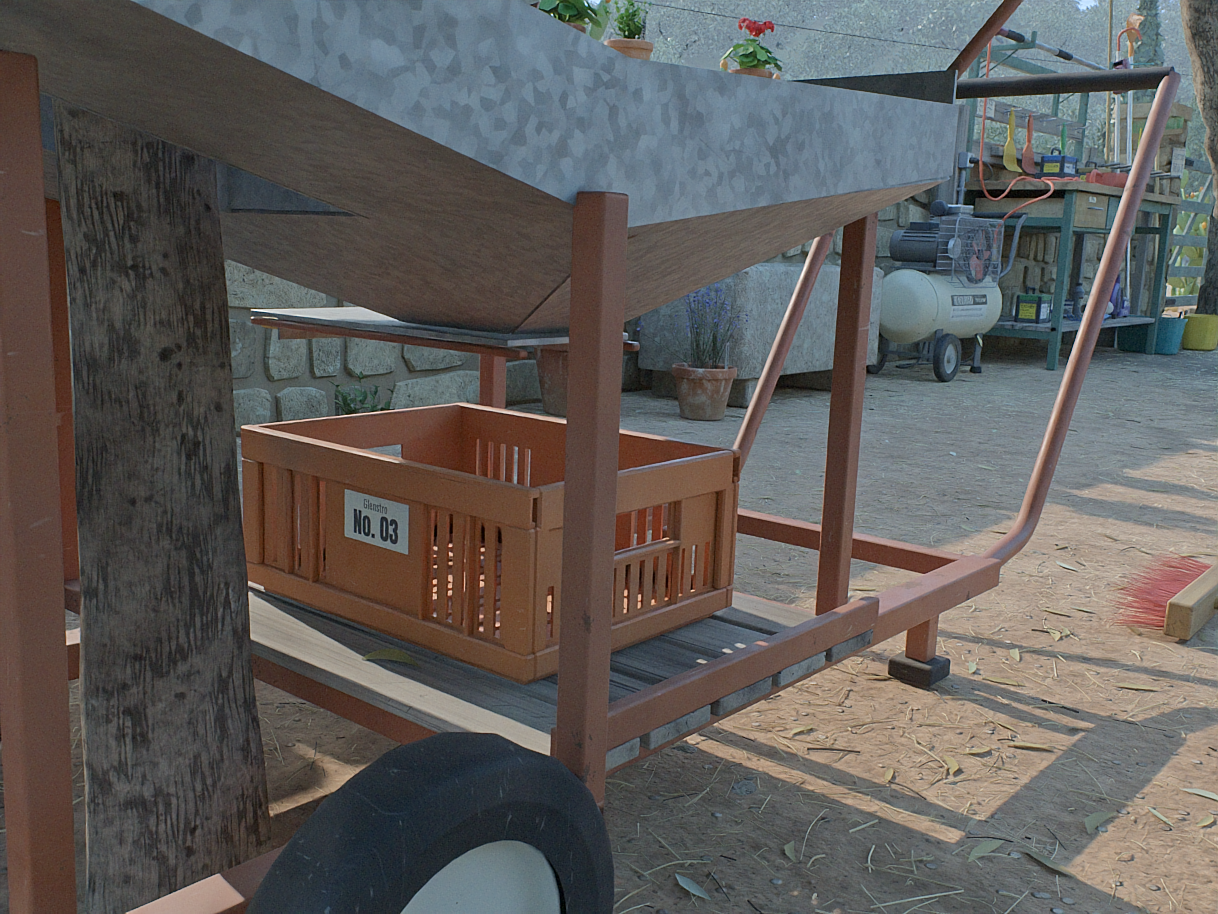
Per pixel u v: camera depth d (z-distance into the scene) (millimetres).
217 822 904
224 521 894
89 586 865
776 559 2064
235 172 987
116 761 875
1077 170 6479
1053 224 5535
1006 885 1036
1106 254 1725
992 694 1480
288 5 537
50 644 595
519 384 3781
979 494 2692
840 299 1154
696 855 1063
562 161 687
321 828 600
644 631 1089
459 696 966
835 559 1191
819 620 1101
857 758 1278
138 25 533
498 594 1188
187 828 891
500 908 685
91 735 874
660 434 3348
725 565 1178
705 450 1183
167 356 836
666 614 1112
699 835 1099
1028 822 1153
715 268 1074
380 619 1085
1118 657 1632
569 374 720
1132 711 1444
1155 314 6703
